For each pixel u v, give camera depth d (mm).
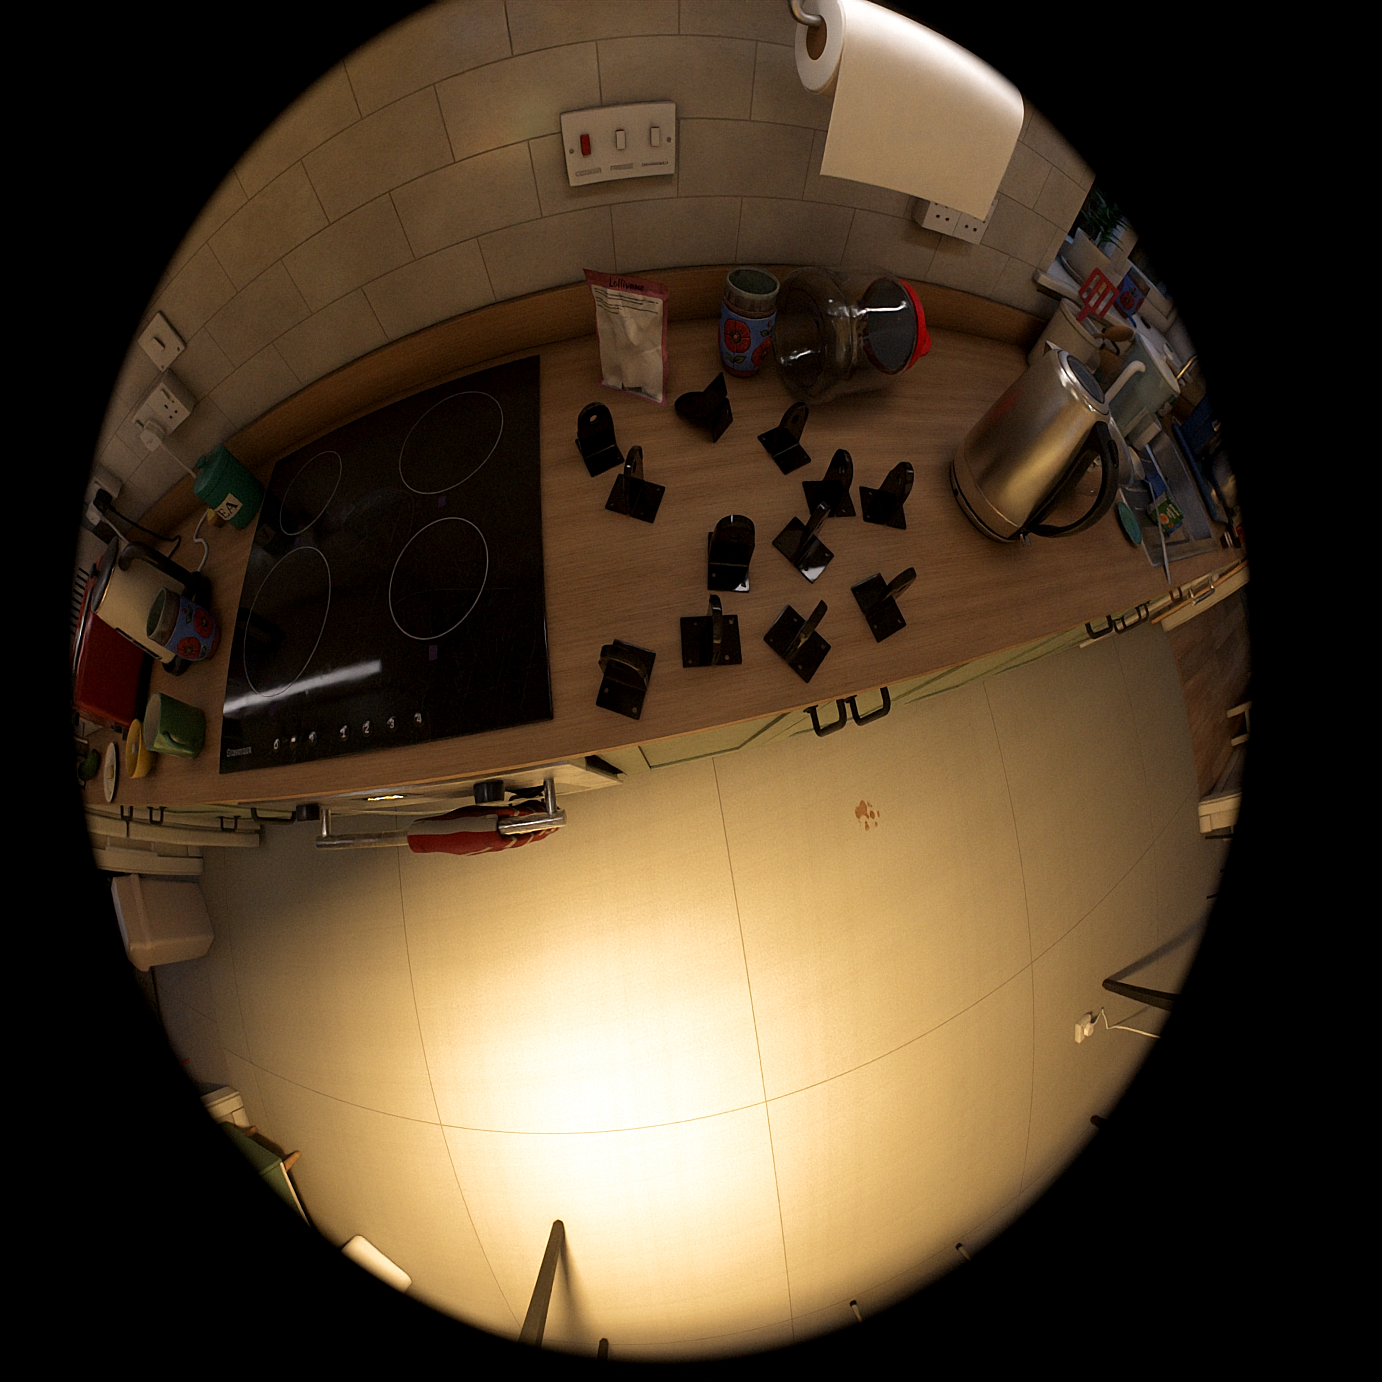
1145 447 576
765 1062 996
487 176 340
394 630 433
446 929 1120
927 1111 884
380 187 297
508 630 429
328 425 558
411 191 320
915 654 421
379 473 505
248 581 465
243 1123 699
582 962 1100
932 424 525
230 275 266
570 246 456
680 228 459
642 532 468
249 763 385
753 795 1238
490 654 422
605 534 468
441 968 1081
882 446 507
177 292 217
